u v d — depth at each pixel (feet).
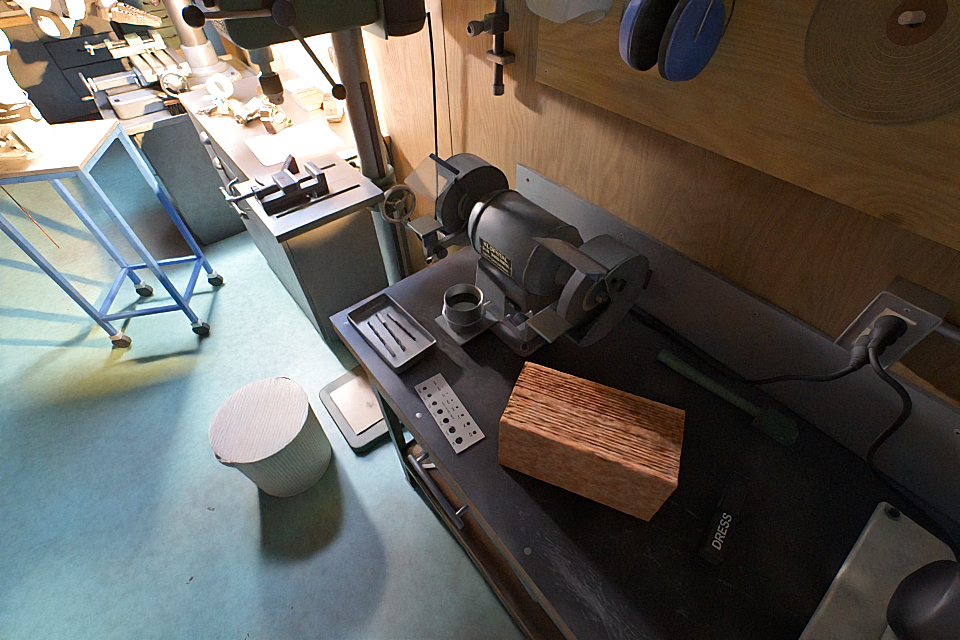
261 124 5.215
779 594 1.909
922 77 1.355
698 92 2.060
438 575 4.548
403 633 4.217
